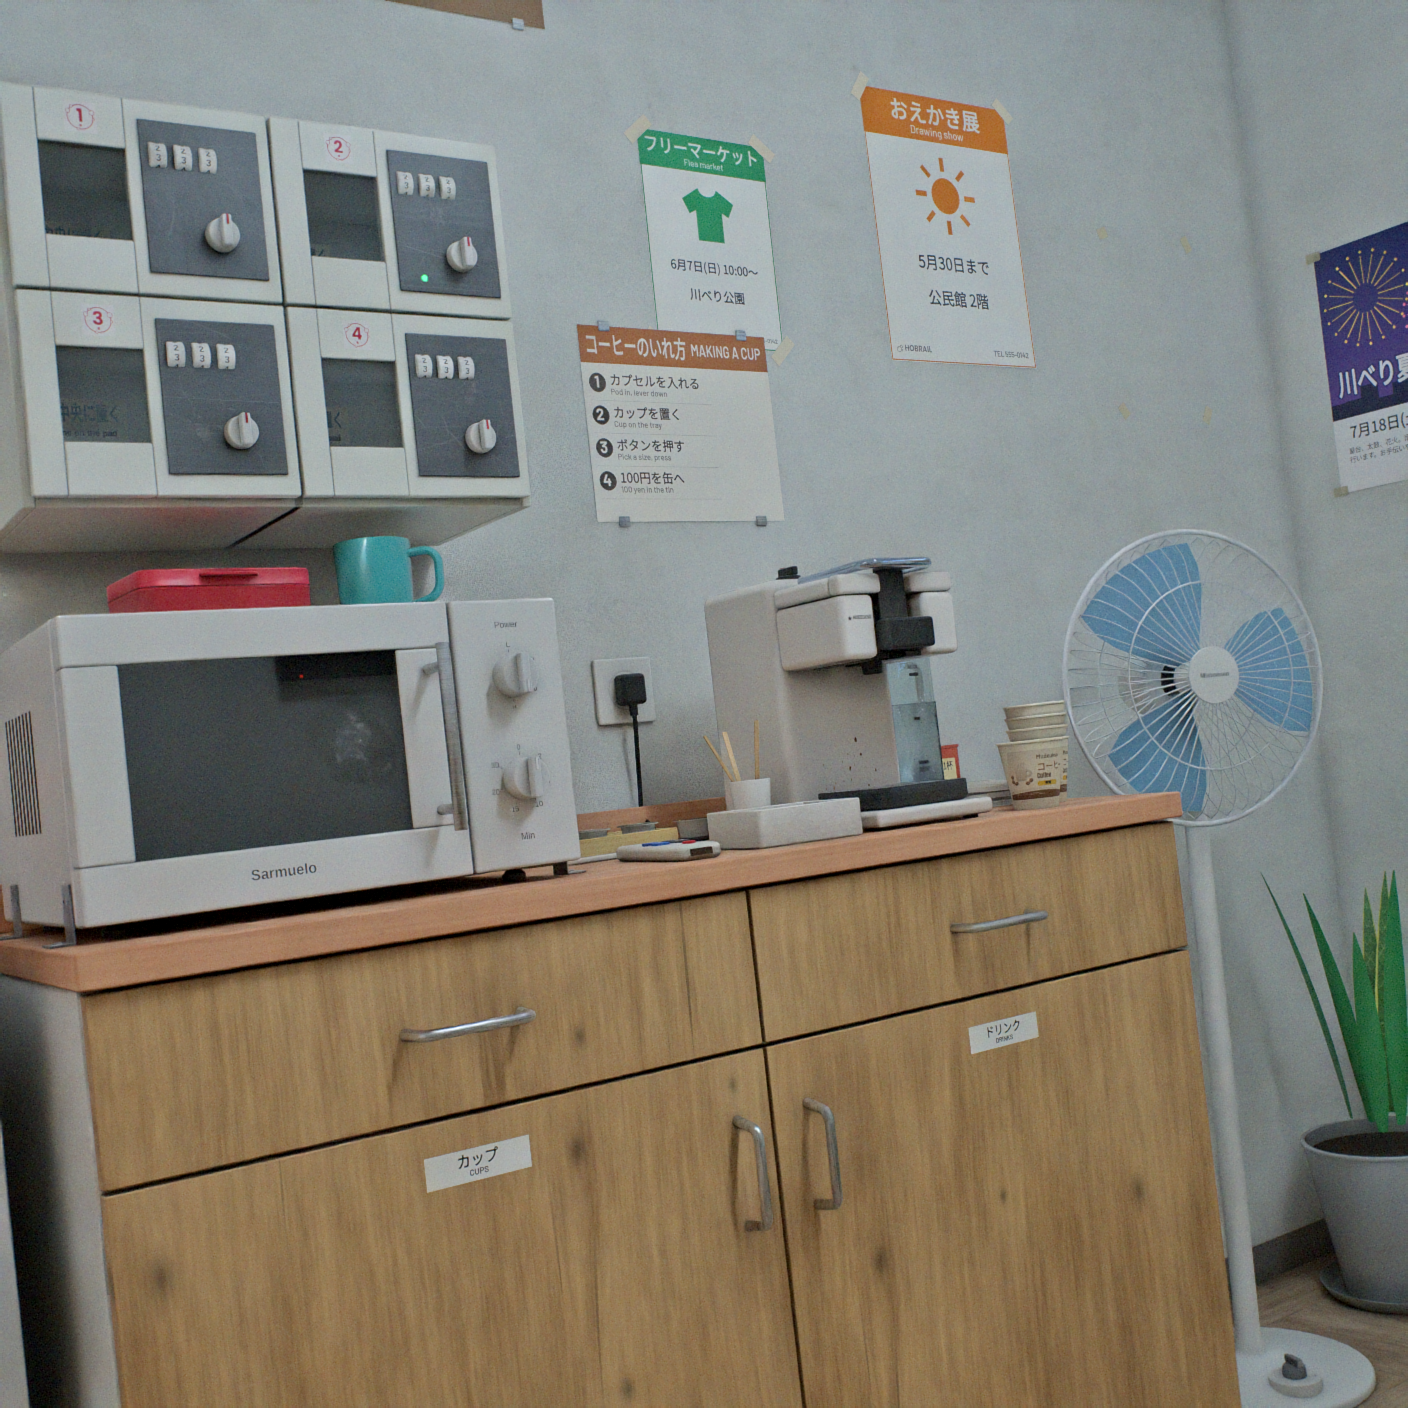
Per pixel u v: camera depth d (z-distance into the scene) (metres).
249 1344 1.276
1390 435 2.705
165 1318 1.243
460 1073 1.396
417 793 1.463
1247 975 2.698
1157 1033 1.875
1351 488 2.774
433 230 1.690
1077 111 2.671
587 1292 1.443
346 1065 1.342
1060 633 2.531
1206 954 2.271
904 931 1.682
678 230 2.200
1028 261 2.572
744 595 1.922
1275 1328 2.397
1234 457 2.808
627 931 1.501
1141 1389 1.808
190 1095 1.270
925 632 1.814
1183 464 2.732
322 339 1.614
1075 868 1.827
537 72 2.102
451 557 1.969
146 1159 1.247
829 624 1.790
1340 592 2.808
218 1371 1.261
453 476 1.678
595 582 2.077
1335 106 2.747
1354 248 2.736
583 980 1.471
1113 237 2.690
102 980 1.232
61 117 1.492
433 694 1.480
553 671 1.551
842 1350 1.589
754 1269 1.542
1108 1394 1.779
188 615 1.364
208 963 1.278
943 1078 1.692
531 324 2.061
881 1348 1.615
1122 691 2.363
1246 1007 2.690
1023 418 2.532
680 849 1.578
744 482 2.220
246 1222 1.284
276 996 1.315
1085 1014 1.814
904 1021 1.671
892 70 2.449
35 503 1.465
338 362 1.804
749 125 2.287
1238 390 2.832
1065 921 1.811
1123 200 2.713
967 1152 1.701
